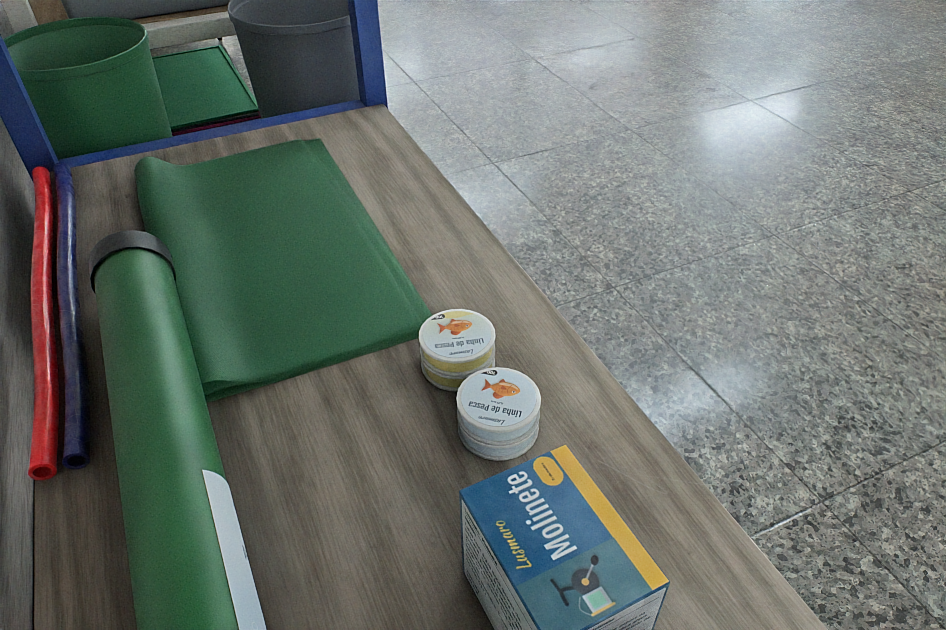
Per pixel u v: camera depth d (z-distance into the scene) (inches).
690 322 39.39
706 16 75.85
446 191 35.13
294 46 42.52
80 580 19.90
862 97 60.60
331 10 49.16
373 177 36.21
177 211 32.61
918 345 37.84
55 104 38.44
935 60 66.39
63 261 29.81
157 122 42.69
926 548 28.95
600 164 52.54
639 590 15.40
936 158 52.70
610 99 60.81
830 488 31.16
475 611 19.11
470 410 22.37
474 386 23.14
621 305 40.53
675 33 72.22
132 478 19.34
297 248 31.64
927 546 29.02
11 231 36.66
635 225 46.54
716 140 55.13
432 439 23.51
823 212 47.46
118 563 20.28
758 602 19.22
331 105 42.69
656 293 41.30
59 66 43.63
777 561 28.59
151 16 49.86
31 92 38.08
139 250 26.97
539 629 14.81
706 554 20.30
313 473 22.54
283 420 24.19
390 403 24.72
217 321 27.32
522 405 22.50
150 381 21.70
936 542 29.15
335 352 26.39
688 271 42.82
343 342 26.80
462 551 19.17
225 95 60.03
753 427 33.77
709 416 34.30
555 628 14.80
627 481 22.19
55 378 25.08
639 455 22.94
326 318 27.74
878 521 29.91
